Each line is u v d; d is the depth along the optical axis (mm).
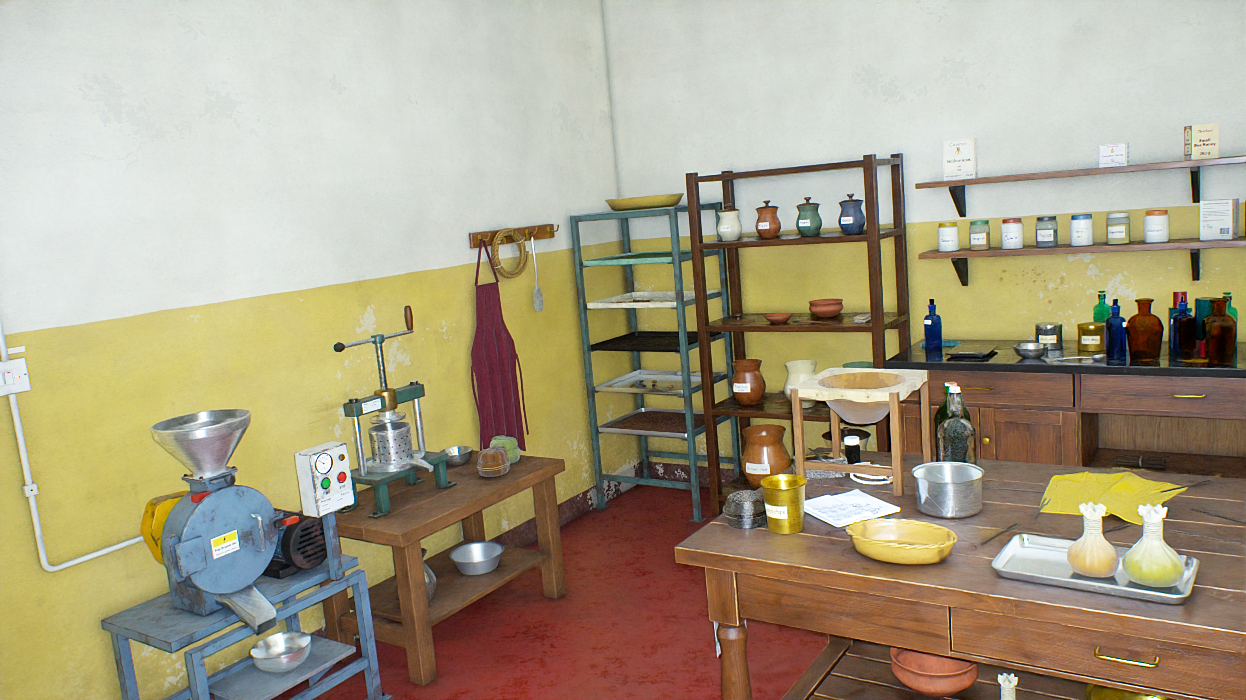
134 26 2966
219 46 3210
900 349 4468
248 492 2876
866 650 2843
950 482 2236
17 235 2692
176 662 3105
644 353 5331
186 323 3121
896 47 4284
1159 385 3473
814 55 4498
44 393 2756
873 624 2059
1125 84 3819
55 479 2784
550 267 4736
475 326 4283
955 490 2244
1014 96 4051
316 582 3082
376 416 3545
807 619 2147
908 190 4367
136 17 2971
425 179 4015
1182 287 3834
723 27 4726
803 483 2245
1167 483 2362
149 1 3006
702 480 5267
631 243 5250
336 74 3620
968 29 4105
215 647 2717
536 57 4626
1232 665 1686
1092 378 3593
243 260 3295
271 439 3397
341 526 3342
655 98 5008
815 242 4217
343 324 3661
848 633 2096
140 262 2990
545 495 3875
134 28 2966
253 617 2779
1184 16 3670
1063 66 3929
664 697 3099
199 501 2757
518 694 3201
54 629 2786
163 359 3057
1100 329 3796
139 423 2993
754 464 4664
